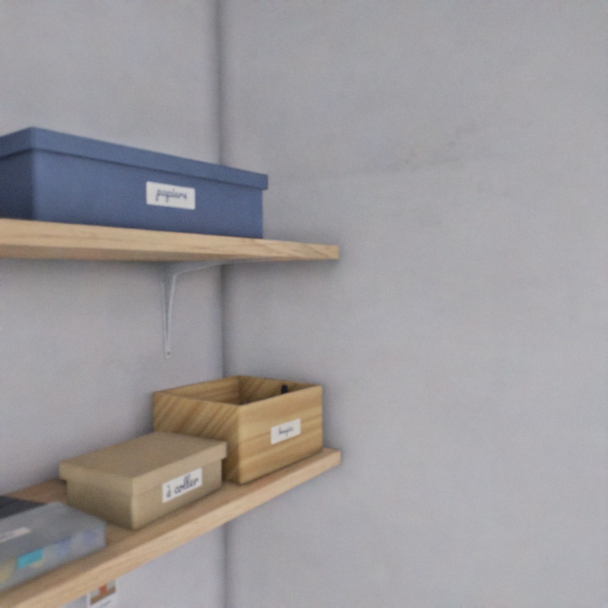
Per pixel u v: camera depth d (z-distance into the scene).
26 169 0.567
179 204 0.699
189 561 1.070
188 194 0.710
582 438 0.784
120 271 0.943
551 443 0.806
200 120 1.093
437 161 0.889
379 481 0.956
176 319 1.043
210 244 0.716
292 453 0.900
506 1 0.828
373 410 0.959
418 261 0.910
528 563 0.826
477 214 0.857
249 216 0.797
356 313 0.973
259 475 0.838
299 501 1.046
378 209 0.947
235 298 1.121
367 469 0.968
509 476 0.838
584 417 0.782
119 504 0.674
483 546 0.861
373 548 0.964
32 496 0.776
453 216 0.877
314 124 1.012
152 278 0.998
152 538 0.646
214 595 1.125
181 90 1.053
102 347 0.915
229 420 0.818
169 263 1.015
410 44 0.910
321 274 1.010
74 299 0.875
